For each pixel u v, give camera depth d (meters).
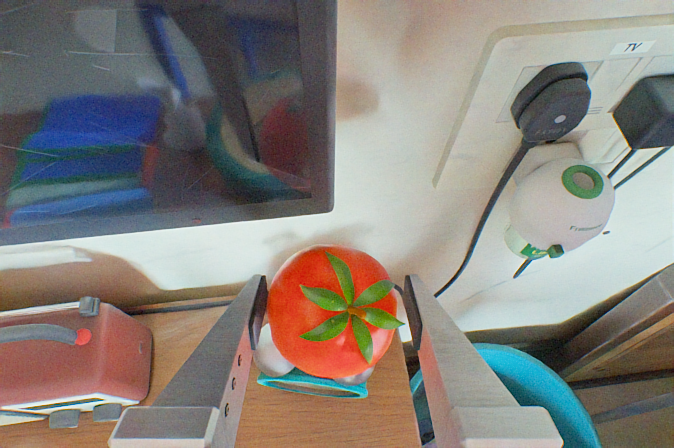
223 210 0.191
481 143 0.290
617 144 0.312
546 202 0.270
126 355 0.385
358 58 0.222
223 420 0.121
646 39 0.224
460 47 0.224
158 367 0.447
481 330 0.928
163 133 0.141
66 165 0.150
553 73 0.228
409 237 0.435
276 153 0.158
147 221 0.192
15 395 0.331
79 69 0.115
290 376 0.340
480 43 0.223
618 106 0.269
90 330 0.353
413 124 0.275
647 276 0.690
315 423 0.423
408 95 0.251
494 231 0.448
